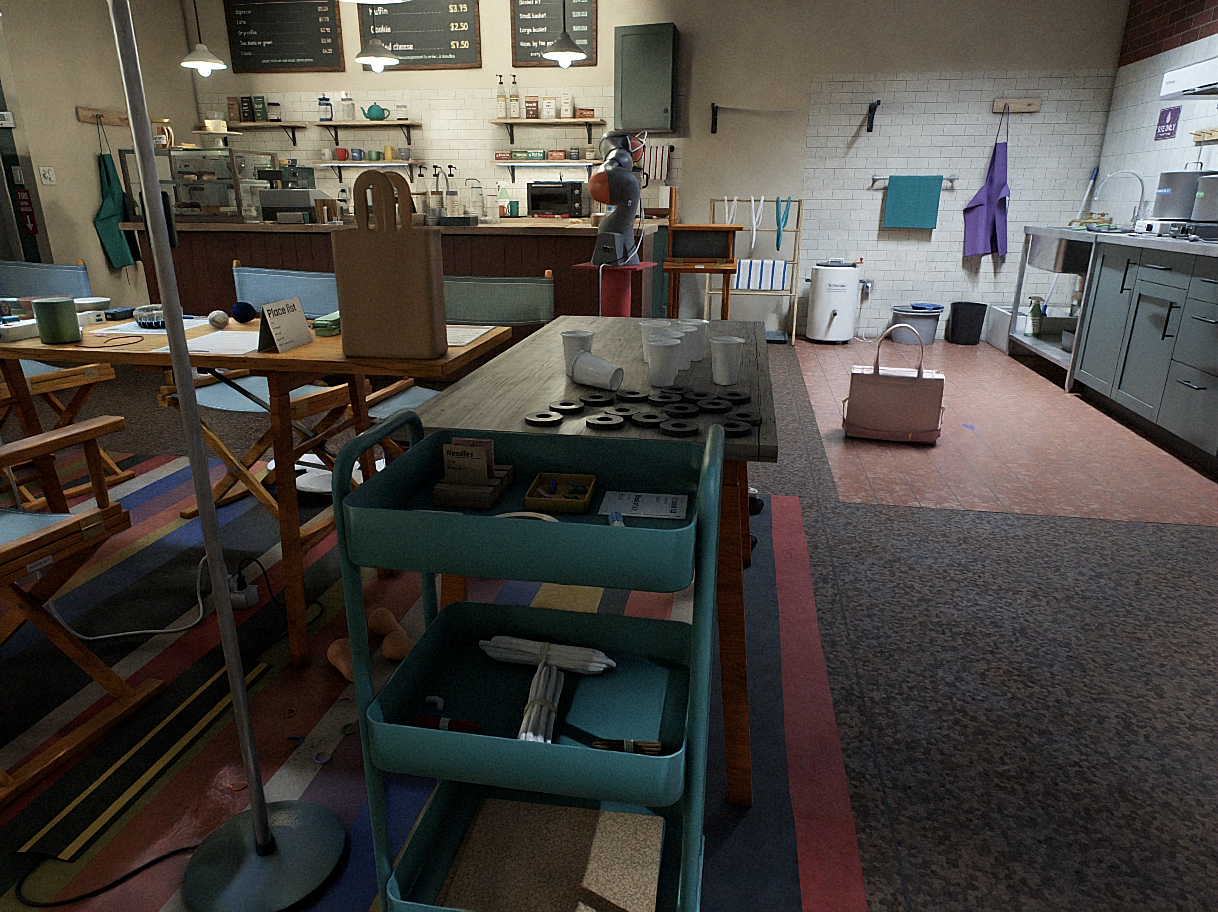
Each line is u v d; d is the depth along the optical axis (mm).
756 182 6138
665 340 1516
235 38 6466
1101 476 3198
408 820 1427
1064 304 6034
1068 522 2748
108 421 1576
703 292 6478
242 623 2080
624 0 5892
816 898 1272
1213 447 3133
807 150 6002
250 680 1829
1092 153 5683
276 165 4929
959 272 6091
